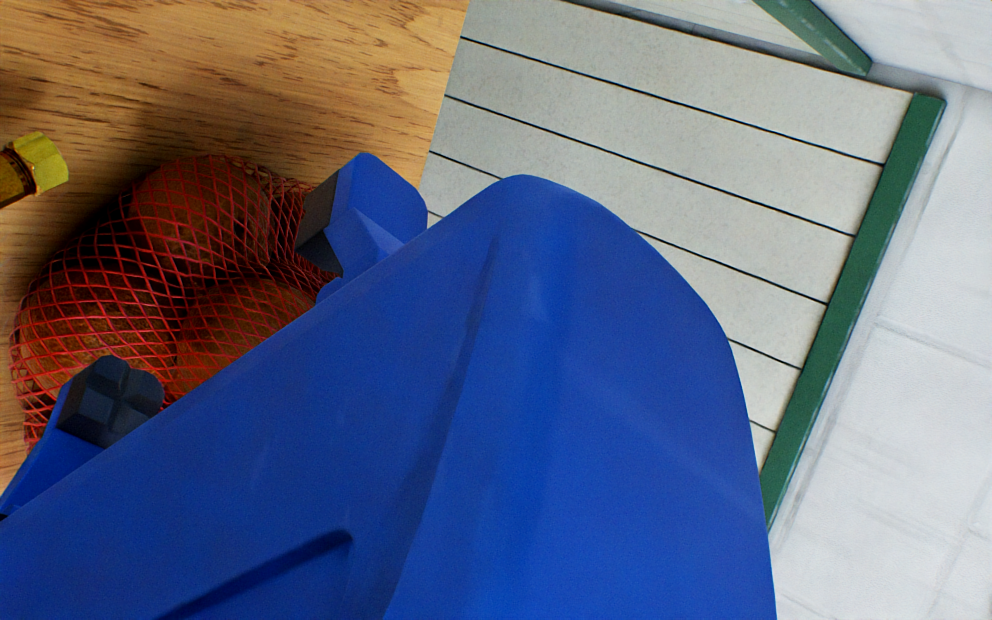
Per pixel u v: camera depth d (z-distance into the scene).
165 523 0.116
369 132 0.604
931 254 1.157
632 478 0.082
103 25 0.424
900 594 1.207
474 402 0.079
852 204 1.192
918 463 1.183
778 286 1.252
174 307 0.423
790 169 1.229
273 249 0.458
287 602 0.094
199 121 0.489
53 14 0.403
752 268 1.266
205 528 0.109
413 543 0.072
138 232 0.424
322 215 0.155
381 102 0.602
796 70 1.216
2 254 0.426
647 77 1.325
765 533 0.099
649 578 0.079
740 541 0.094
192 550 0.108
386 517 0.086
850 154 1.189
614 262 0.095
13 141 0.378
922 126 1.132
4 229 0.422
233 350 0.411
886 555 1.212
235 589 0.101
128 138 0.457
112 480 0.135
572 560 0.072
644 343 0.093
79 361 0.407
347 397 0.101
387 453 0.091
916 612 1.198
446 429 0.080
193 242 0.438
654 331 0.096
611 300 0.091
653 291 0.100
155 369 0.422
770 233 1.249
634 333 0.092
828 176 1.205
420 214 0.166
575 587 0.071
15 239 0.428
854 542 1.232
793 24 0.907
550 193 0.096
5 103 0.400
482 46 1.466
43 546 0.140
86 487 0.140
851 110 1.184
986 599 1.154
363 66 0.575
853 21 0.918
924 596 1.191
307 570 0.095
